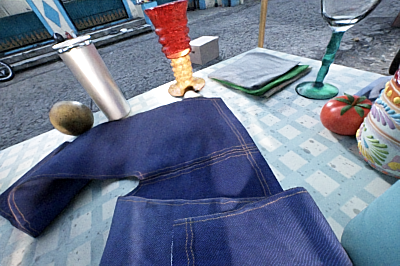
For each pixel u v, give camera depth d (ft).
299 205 0.451
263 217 0.485
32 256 0.576
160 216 0.563
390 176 0.548
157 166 0.734
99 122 1.176
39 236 0.626
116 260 0.459
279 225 0.448
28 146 1.118
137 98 1.347
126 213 0.559
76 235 0.602
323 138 0.711
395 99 0.421
